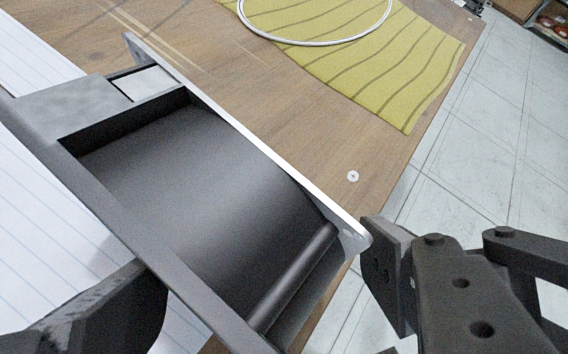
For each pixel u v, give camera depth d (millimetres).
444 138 1418
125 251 137
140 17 234
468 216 1160
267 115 219
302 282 75
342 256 97
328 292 158
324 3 360
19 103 66
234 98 218
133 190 64
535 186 1446
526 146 1650
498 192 1316
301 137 218
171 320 128
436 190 1184
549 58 2798
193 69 220
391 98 288
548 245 57
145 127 82
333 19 344
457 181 1262
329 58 291
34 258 124
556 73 2604
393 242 67
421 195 1138
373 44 342
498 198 1291
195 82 214
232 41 256
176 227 63
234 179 74
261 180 77
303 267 75
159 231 61
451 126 1501
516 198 1336
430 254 56
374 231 81
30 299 116
